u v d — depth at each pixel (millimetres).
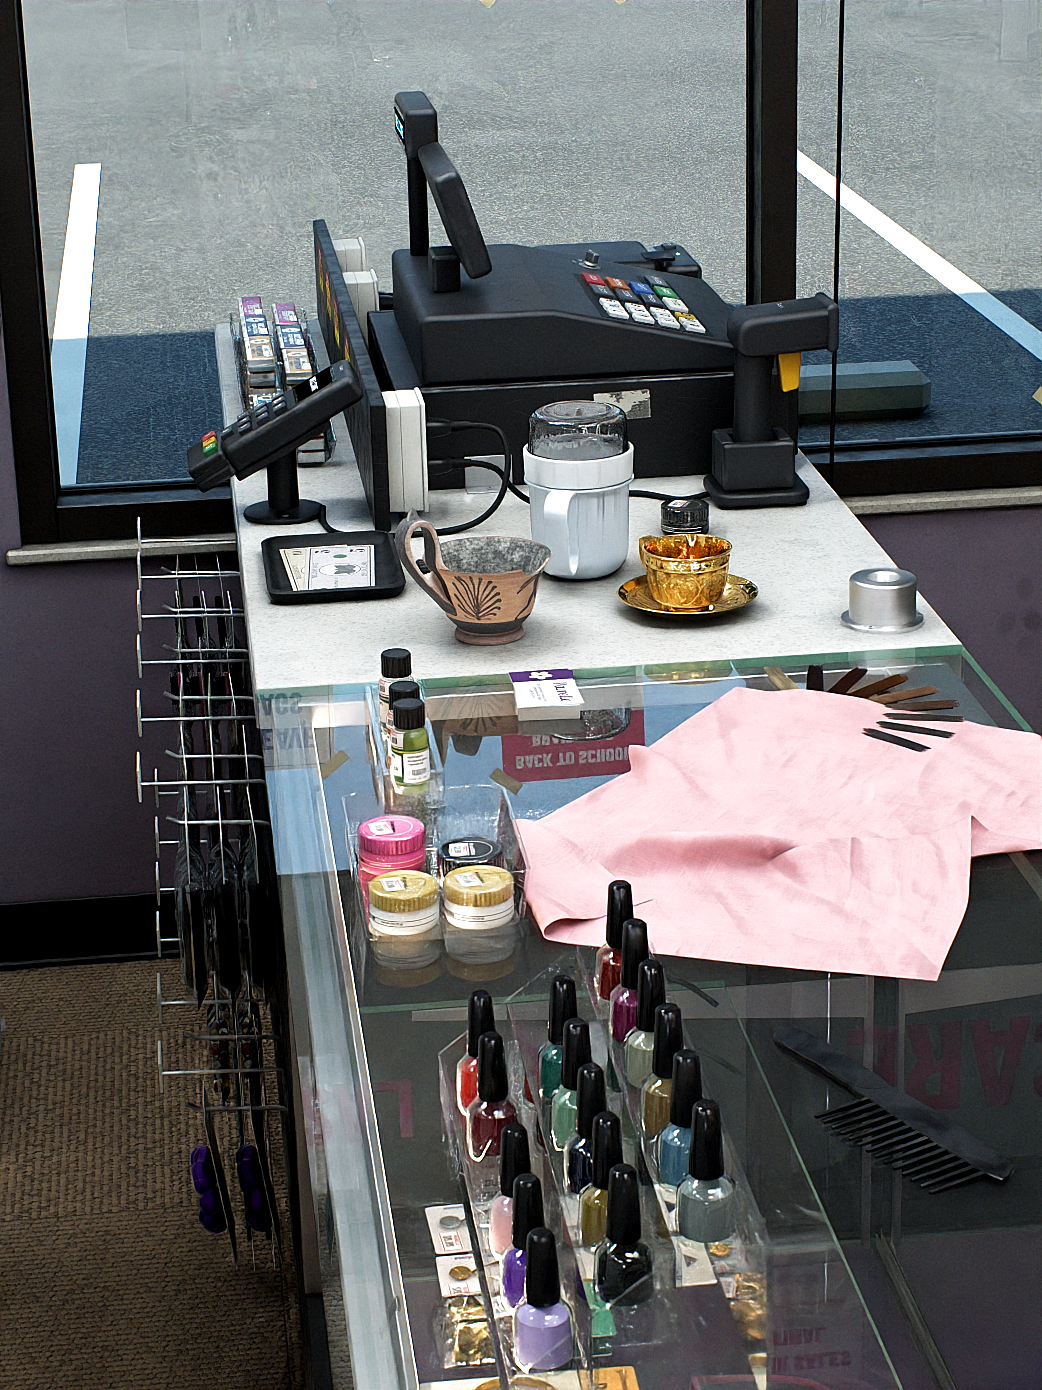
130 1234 3471
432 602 2731
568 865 2111
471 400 3067
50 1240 3463
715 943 1995
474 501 3052
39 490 3989
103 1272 3391
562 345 3075
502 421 3079
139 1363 3208
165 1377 3181
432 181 3074
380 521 2947
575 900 2065
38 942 4178
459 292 3158
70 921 4174
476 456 3086
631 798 2251
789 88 3934
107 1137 3701
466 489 3089
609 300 3157
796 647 2582
